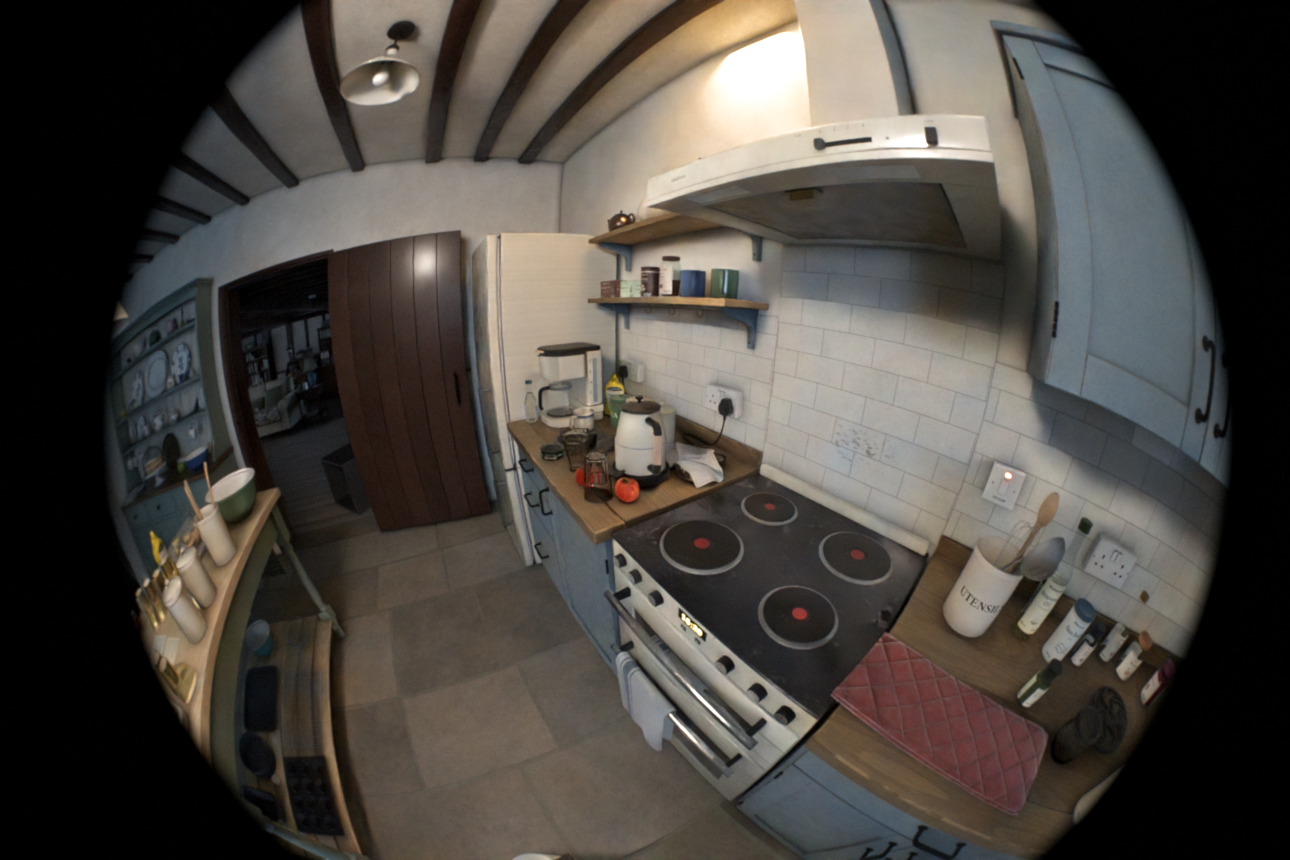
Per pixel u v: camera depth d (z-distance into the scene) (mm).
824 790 356
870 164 280
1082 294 185
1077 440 360
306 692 571
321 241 1152
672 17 550
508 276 1304
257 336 3659
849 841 297
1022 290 418
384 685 919
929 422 673
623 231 1184
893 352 716
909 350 681
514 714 1003
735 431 1217
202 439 753
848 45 359
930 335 628
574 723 1017
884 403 764
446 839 390
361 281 1387
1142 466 197
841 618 557
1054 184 157
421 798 512
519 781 729
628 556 773
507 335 1392
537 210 2004
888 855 199
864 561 694
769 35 601
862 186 358
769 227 718
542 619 1515
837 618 553
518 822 565
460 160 1531
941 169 225
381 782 487
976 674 347
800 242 821
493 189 1759
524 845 480
